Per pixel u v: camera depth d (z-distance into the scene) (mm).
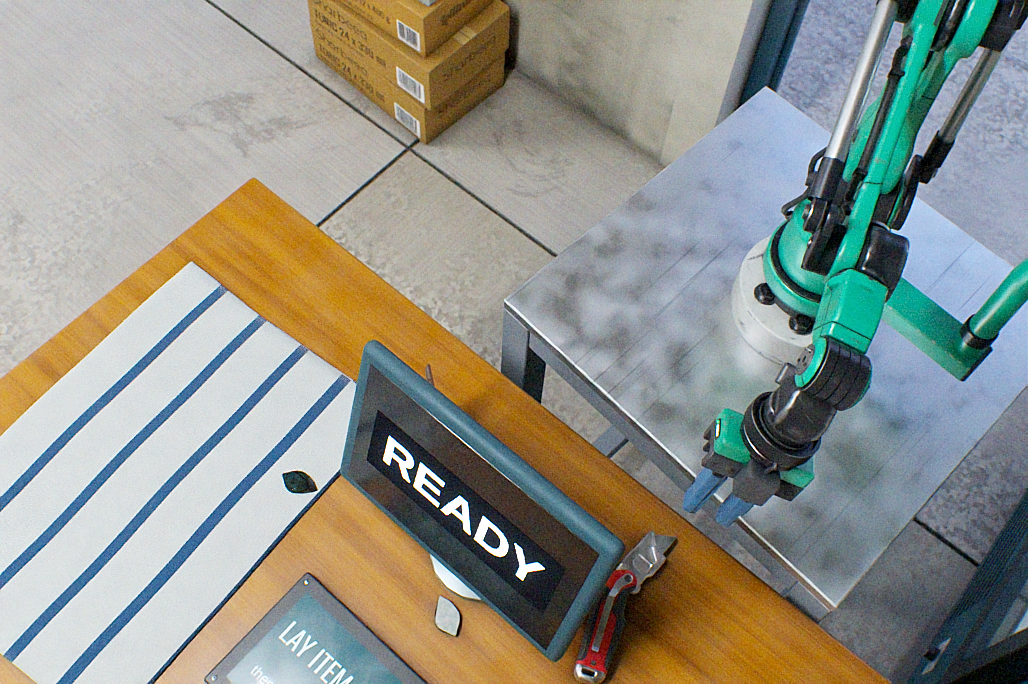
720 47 2058
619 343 1075
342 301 1127
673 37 2129
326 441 1043
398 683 921
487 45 2356
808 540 978
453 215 2351
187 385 1067
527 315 1087
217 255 1150
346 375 1083
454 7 2217
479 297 2246
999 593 1663
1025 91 2609
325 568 982
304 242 1163
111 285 2225
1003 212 2417
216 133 2440
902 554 1999
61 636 938
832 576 962
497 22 2328
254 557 983
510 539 808
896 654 1904
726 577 993
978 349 960
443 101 2380
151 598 959
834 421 1040
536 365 1197
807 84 2591
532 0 2360
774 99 1250
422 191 2381
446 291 2251
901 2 729
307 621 945
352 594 971
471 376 1088
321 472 1027
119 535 987
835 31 2686
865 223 740
